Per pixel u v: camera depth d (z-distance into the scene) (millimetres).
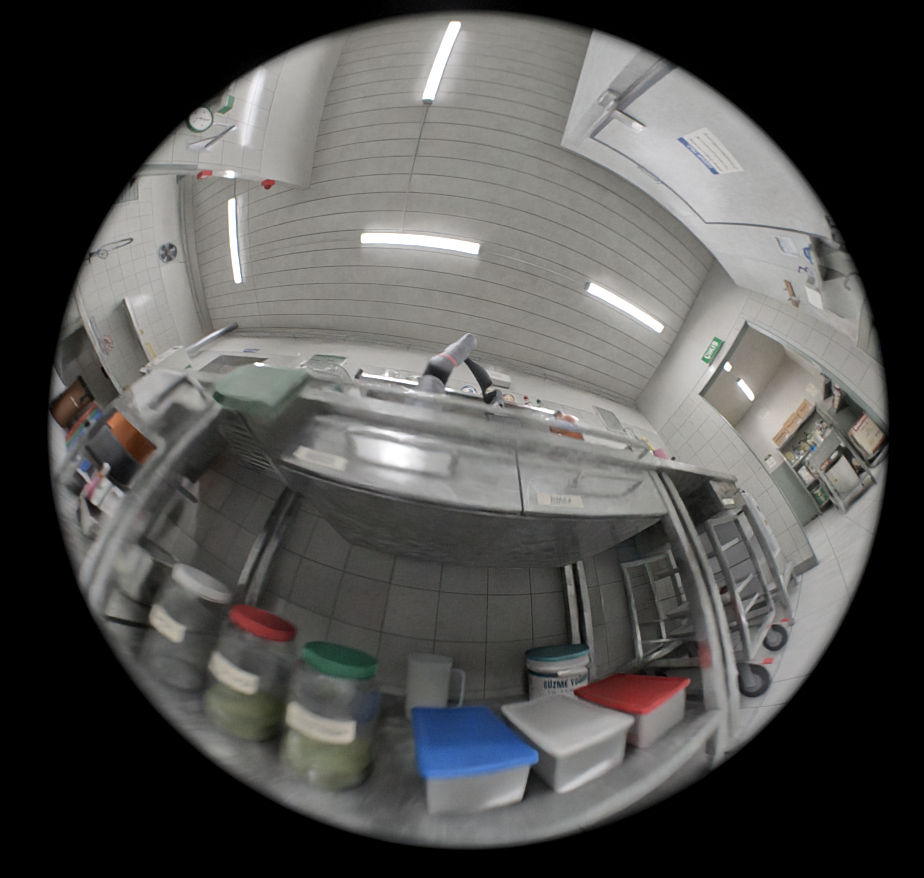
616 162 501
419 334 2208
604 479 424
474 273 1728
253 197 745
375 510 366
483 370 994
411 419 403
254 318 1871
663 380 2057
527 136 694
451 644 522
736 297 856
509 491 356
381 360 1855
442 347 2314
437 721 159
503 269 1681
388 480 321
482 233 1444
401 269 1699
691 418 1601
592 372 2374
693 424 1567
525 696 351
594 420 1887
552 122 534
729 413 2430
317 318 2012
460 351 795
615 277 1546
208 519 499
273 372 330
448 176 1049
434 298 1921
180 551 318
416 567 722
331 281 1719
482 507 329
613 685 208
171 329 1004
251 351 1590
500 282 1775
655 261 1295
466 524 375
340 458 326
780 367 1344
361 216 1268
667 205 624
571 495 374
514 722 159
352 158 795
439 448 335
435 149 838
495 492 349
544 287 1762
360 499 338
